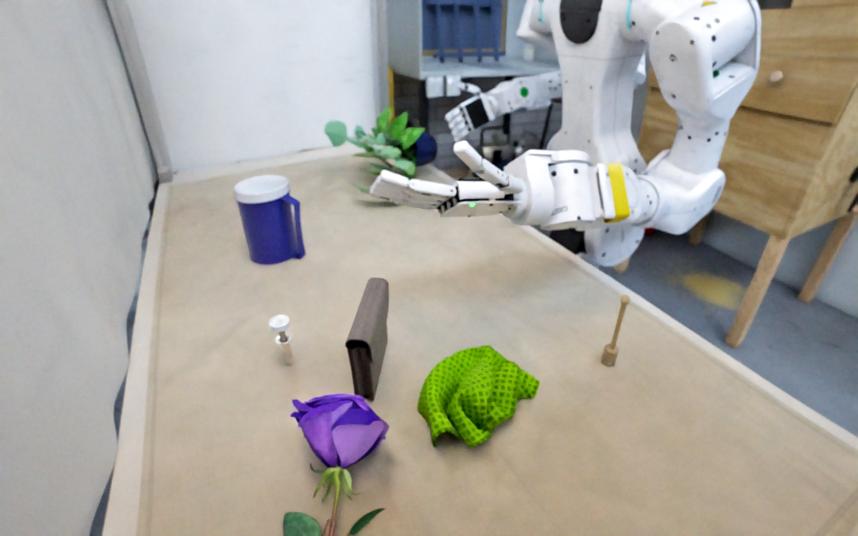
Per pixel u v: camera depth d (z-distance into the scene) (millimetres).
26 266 373
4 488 278
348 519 381
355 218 959
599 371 555
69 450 355
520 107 1186
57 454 340
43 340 352
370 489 410
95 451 390
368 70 1420
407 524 379
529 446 456
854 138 1253
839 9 1098
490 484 416
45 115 499
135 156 993
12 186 377
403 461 440
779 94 1254
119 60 1017
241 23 1169
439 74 1847
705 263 2205
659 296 1940
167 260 794
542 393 524
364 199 1054
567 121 888
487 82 2774
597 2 696
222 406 494
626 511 385
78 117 602
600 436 465
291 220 786
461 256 817
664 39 599
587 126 838
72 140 558
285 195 749
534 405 507
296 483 412
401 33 1878
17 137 402
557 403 509
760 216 1411
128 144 944
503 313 666
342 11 1285
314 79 1347
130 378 526
